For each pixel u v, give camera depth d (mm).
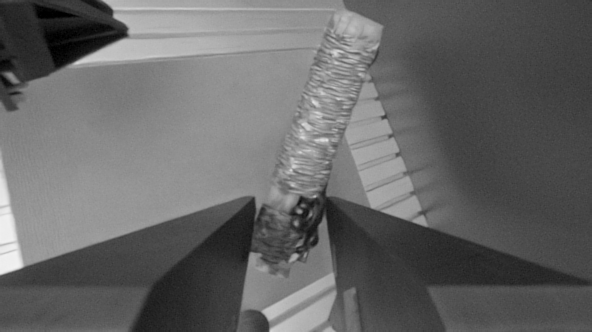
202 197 307
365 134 428
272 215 117
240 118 348
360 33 105
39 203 249
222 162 325
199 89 336
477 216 351
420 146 407
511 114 284
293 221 105
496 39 279
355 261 66
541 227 286
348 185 389
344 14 107
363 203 392
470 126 328
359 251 62
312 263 340
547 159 266
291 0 434
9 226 240
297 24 427
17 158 251
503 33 272
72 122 275
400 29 384
